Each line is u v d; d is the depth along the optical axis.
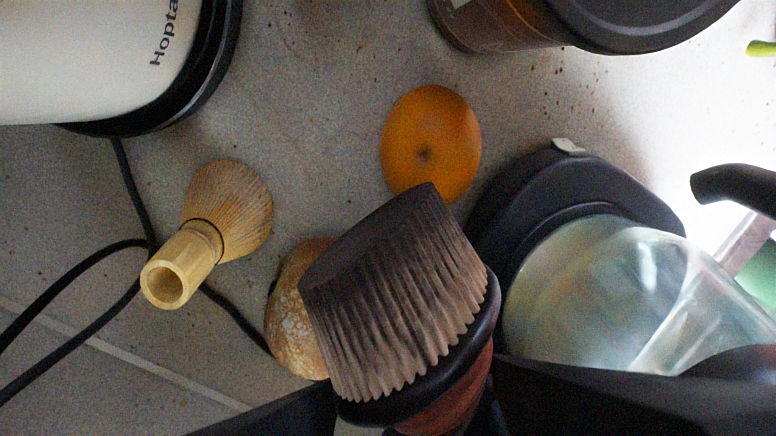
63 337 0.266
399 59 0.230
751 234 0.300
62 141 0.227
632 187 0.229
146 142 0.232
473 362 0.082
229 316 0.281
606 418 0.053
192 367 0.294
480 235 0.235
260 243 0.262
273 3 0.213
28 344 0.249
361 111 0.239
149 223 0.243
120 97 0.163
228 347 0.291
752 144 0.275
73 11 0.114
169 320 0.277
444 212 0.095
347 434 0.335
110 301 0.267
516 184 0.227
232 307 0.276
